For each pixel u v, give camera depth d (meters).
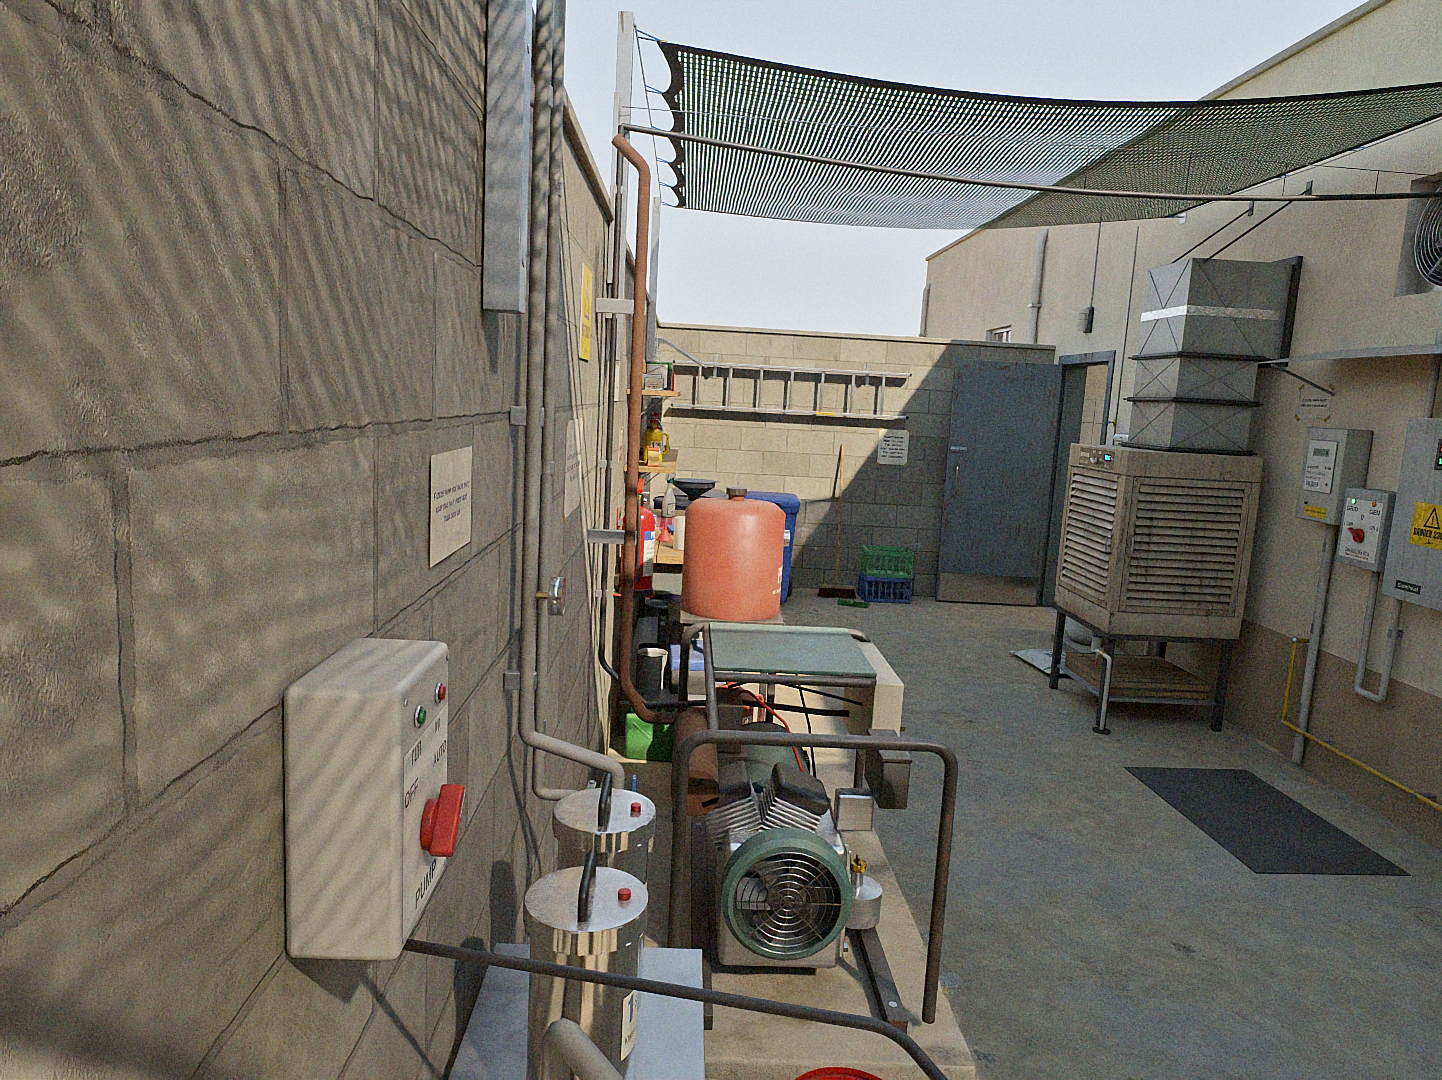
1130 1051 2.462
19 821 0.423
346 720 0.694
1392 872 3.537
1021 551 7.983
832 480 8.078
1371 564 4.017
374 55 0.827
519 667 1.594
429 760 0.785
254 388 0.631
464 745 1.321
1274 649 4.860
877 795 2.425
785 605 7.577
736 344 7.882
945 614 7.573
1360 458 4.242
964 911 3.104
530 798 1.972
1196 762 4.584
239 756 0.635
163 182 0.512
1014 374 7.771
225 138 0.576
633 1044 1.137
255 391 0.632
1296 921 3.157
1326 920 3.174
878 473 8.084
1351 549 4.141
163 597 0.532
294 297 0.687
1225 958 2.915
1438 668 3.809
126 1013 0.515
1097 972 2.804
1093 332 7.244
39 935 0.440
